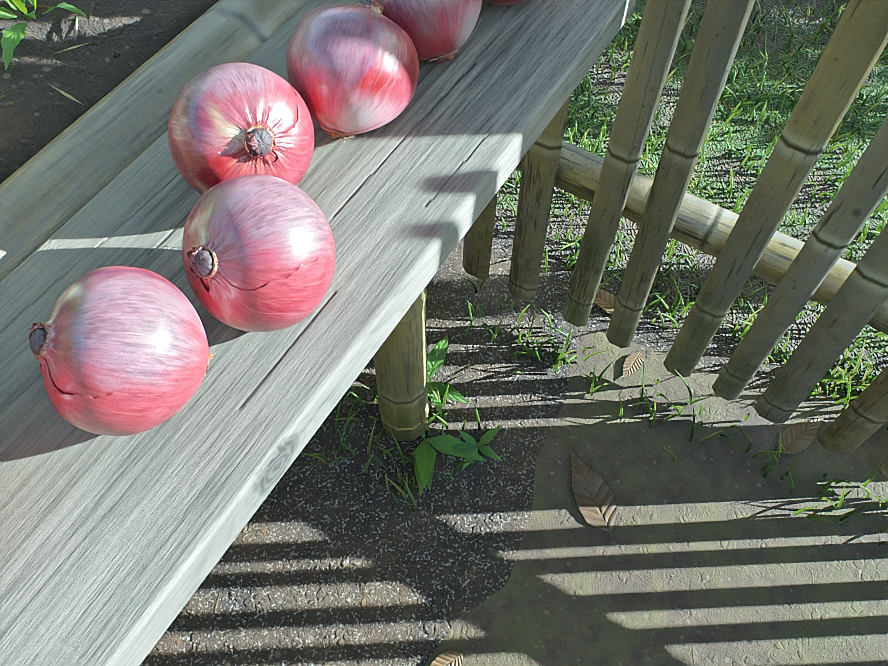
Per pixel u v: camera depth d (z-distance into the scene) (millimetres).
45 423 403
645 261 1051
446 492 1143
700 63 790
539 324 1292
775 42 1655
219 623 1048
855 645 1033
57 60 612
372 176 491
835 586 1072
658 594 1066
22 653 346
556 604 1059
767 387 1233
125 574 364
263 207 378
